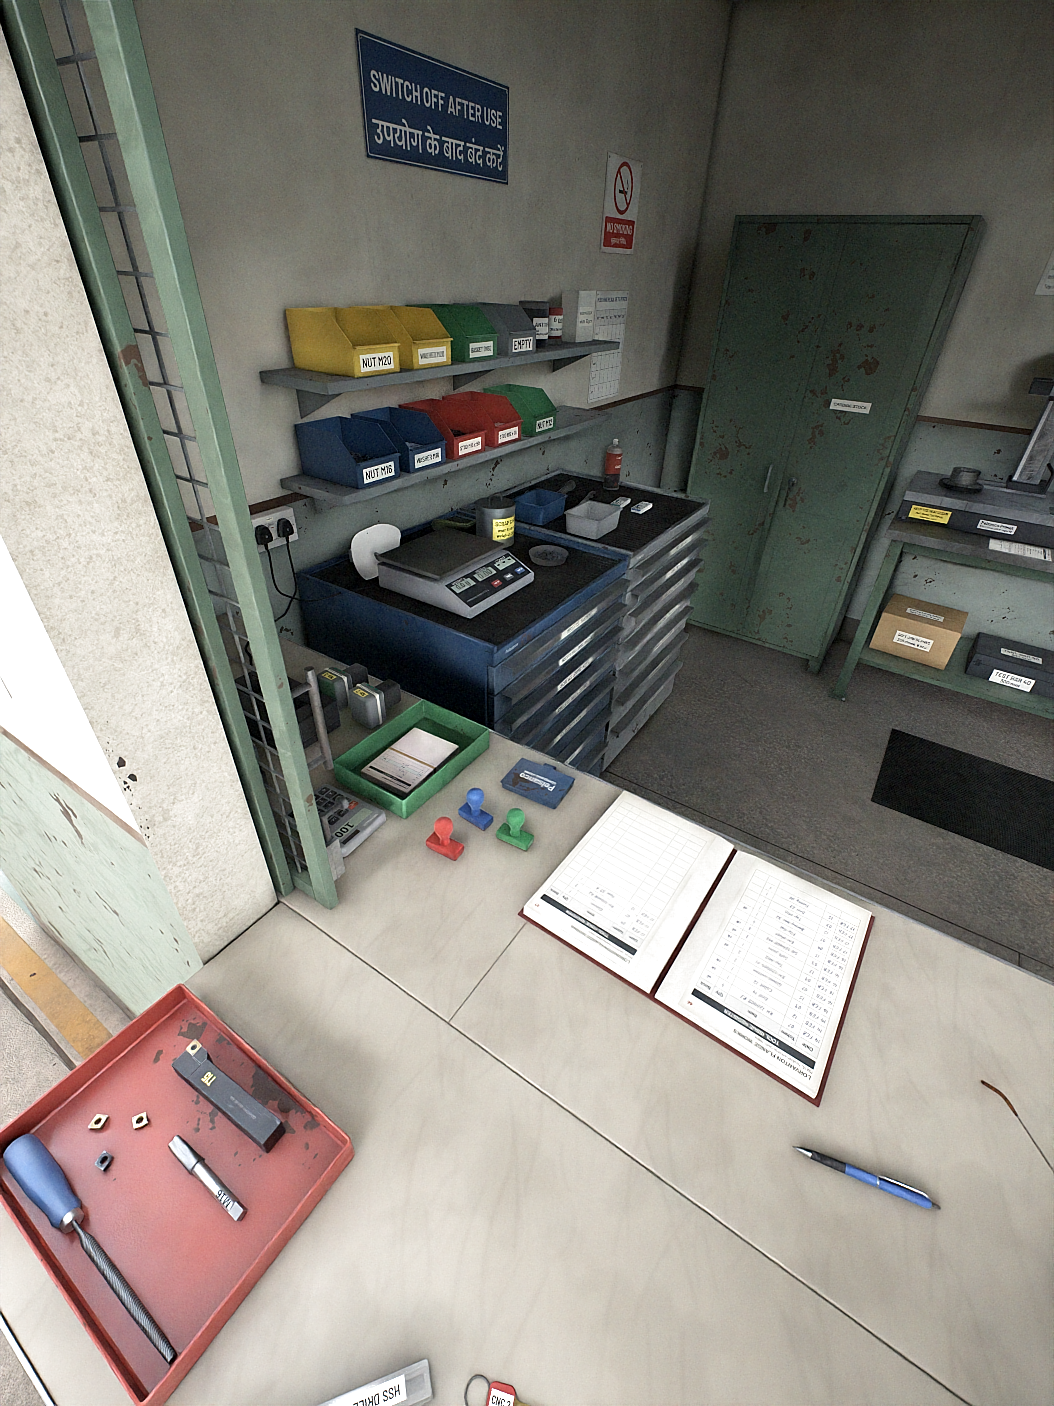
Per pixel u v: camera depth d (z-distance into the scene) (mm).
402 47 1495
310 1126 666
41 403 476
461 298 1934
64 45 1018
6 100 407
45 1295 554
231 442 529
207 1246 583
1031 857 2311
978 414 2842
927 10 2374
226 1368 522
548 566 1888
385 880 937
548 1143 663
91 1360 523
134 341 505
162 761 668
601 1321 553
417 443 1819
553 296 2314
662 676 2741
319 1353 531
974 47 2352
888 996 813
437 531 1822
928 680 2928
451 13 1575
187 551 602
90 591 551
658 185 2654
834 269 2502
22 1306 548
